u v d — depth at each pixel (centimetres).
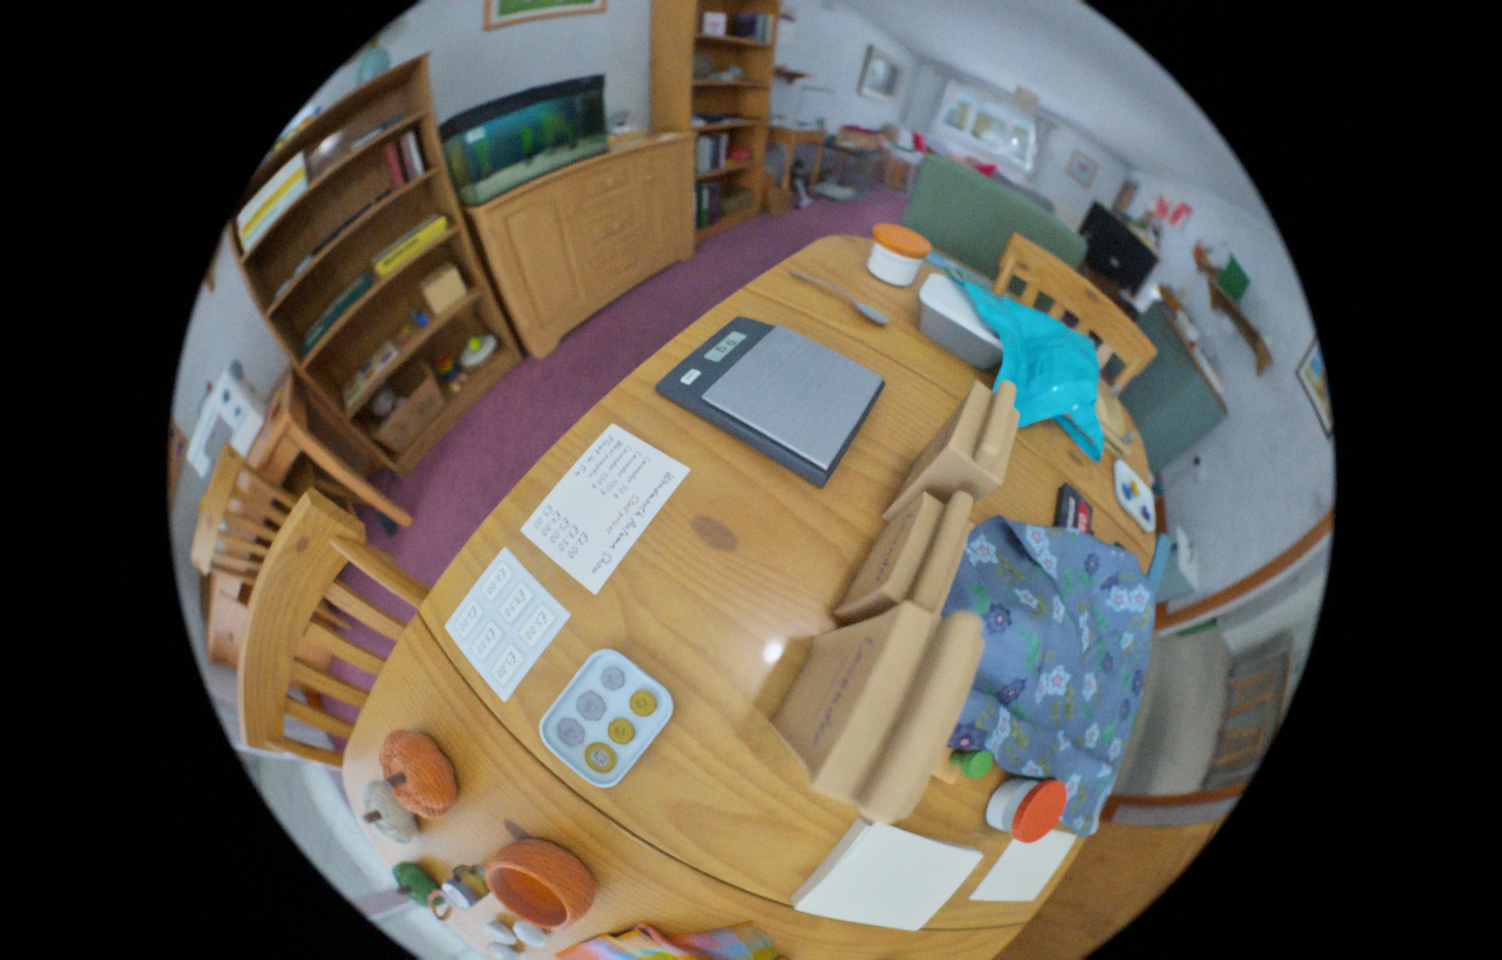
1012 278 104.3
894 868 16.1
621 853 17.5
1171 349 104.5
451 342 121.6
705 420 38.0
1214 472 79.7
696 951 10.9
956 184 87.1
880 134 264.4
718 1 67.9
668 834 19.2
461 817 15.5
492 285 113.0
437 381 122.6
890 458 37.6
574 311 141.5
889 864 16.4
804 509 34.0
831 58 165.1
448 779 16.0
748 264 186.4
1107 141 136.7
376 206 41.9
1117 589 28.1
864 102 255.1
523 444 120.2
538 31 39.1
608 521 31.9
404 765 13.3
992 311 41.6
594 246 127.9
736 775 22.5
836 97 218.3
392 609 83.2
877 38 163.9
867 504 34.7
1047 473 38.9
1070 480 39.0
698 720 24.5
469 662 23.9
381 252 62.5
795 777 22.6
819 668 20.6
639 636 27.4
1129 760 63.0
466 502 107.0
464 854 12.8
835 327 47.6
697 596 29.5
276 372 41.3
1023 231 85.0
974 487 23.2
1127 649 26.6
